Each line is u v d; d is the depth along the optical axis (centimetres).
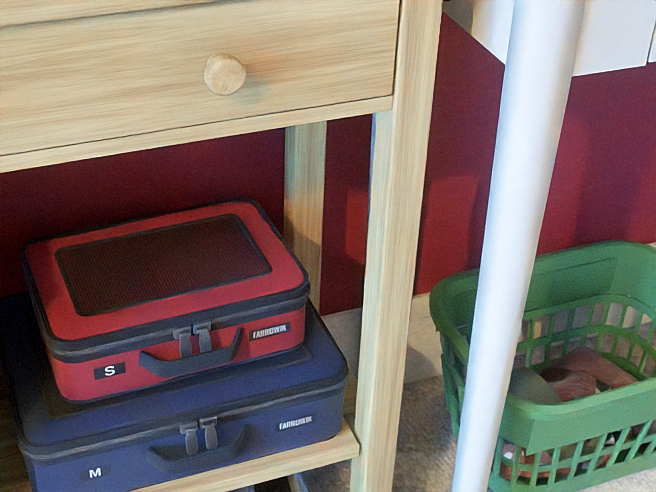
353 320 140.3
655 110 141.2
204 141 118.0
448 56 123.9
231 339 105.1
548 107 89.5
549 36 85.3
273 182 124.6
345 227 132.5
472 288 137.1
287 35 81.3
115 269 106.6
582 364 142.0
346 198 130.0
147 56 77.9
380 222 96.6
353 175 128.4
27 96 76.2
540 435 120.2
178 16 77.1
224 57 77.8
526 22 86.0
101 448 100.7
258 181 123.8
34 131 77.9
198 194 121.7
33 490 103.2
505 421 122.1
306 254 124.5
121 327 99.4
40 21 72.3
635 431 136.1
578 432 122.6
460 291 136.4
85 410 101.7
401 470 136.7
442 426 143.5
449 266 143.1
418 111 89.9
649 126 142.5
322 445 112.4
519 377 140.4
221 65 77.5
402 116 89.6
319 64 83.8
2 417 113.9
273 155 122.5
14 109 76.4
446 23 121.2
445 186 134.9
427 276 142.6
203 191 121.7
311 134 115.4
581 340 149.0
